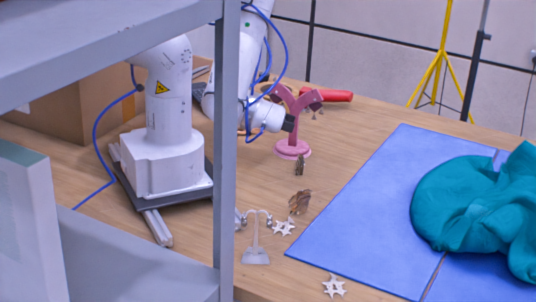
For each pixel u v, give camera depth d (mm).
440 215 1080
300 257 1036
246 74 1186
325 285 985
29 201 686
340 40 3761
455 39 3427
